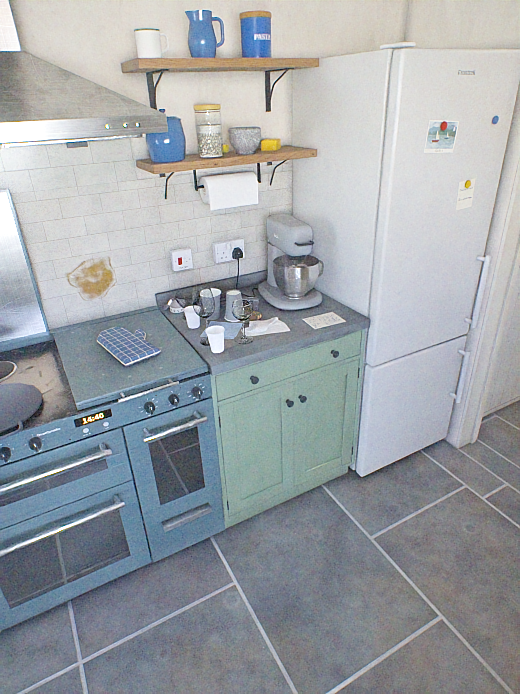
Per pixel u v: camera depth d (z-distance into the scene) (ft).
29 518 4.898
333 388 6.559
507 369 8.681
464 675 5.043
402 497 7.279
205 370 5.249
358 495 7.347
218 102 6.061
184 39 5.569
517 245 6.576
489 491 7.325
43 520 4.973
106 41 5.202
